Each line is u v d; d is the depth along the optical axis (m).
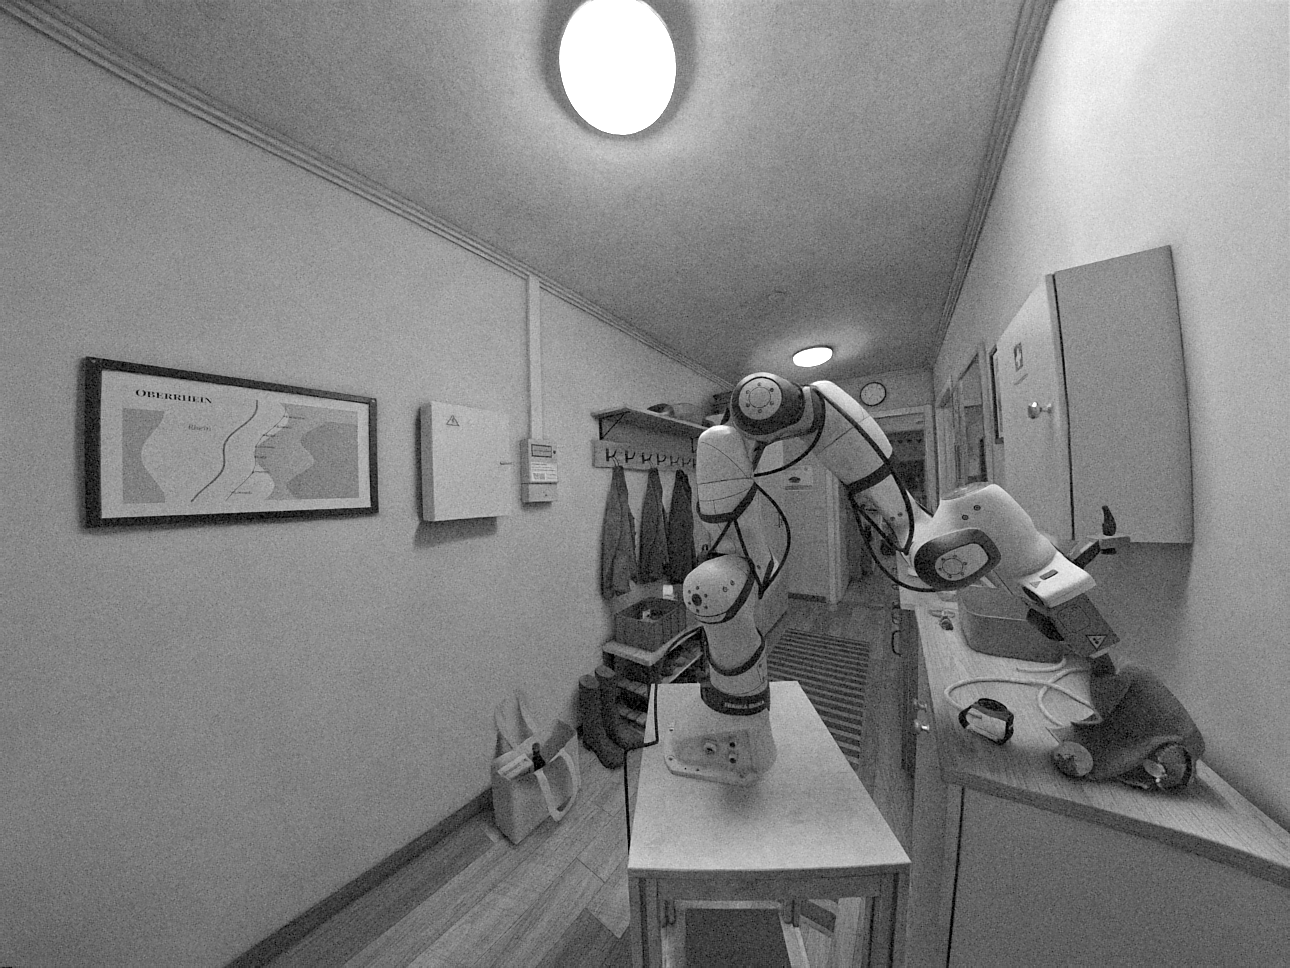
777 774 0.566
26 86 0.589
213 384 0.810
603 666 1.888
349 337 1.073
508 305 1.567
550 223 1.352
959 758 0.474
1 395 0.563
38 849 0.570
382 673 1.113
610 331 2.152
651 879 0.418
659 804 0.519
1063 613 0.431
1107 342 0.494
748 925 0.749
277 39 0.673
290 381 0.951
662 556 2.204
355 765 1.026
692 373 3.029
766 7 0.694
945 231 1.418
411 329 1.230
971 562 0.472
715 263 1.654
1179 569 0.467
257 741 0.846
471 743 1.343
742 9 0.699
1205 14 0.362
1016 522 0.453
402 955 0.837
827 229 1.427
